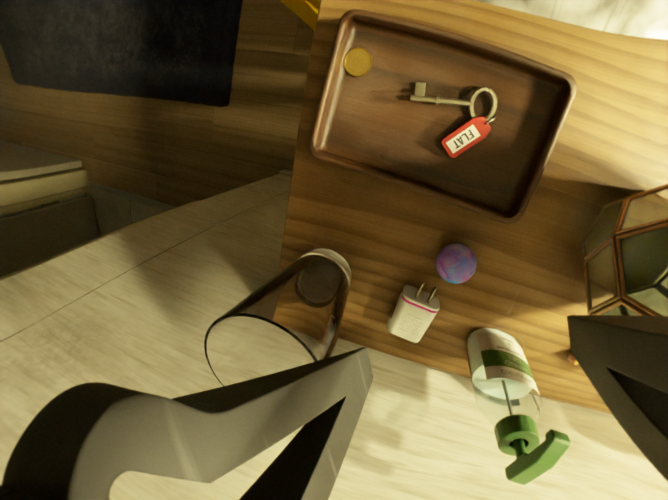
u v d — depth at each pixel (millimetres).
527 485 216
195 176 1271
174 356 282
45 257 1272
